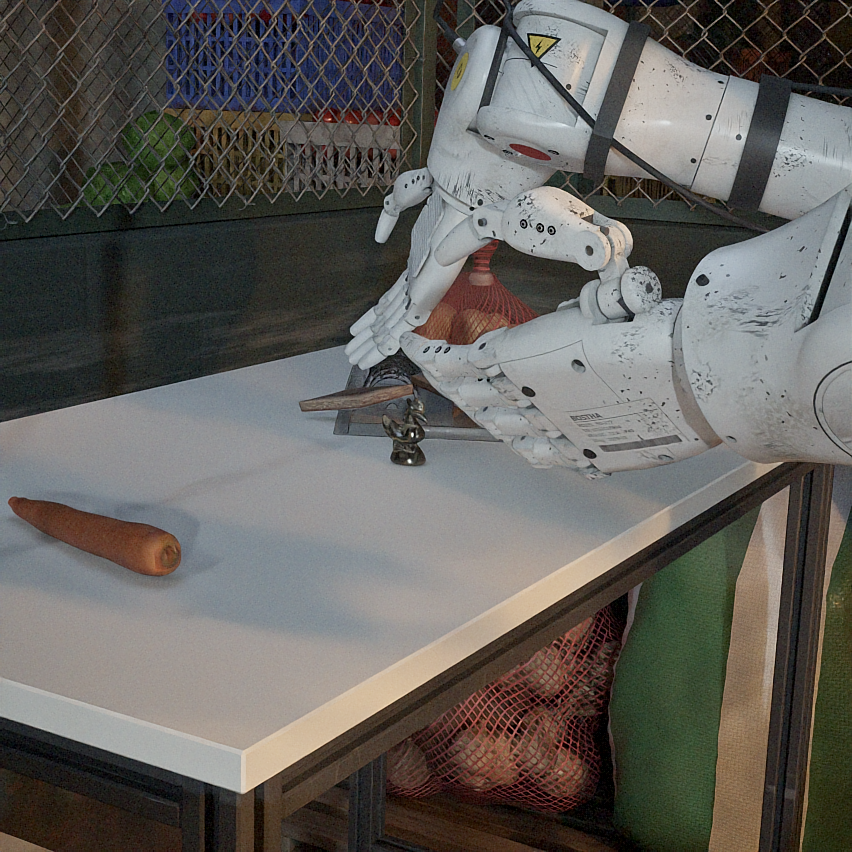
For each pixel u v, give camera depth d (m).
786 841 1.494
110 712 0.671
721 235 2.075
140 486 1.045
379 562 0.894
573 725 1.975
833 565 1.725
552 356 0.574
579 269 2.192
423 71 2.331
